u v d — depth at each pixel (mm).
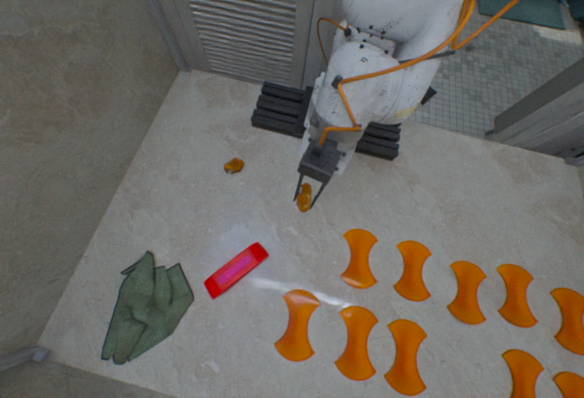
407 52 272
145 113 672
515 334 571
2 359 440
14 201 408
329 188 670
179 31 1041
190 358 521
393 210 658
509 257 632
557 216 678
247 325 548
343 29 434
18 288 450
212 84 768
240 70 1186
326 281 588
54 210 481
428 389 525
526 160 734
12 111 375
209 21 969
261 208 641
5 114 367
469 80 1867
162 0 924
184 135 702
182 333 536
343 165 351
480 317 570
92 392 446
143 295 537
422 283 589
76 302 546
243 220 628
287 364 527
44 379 447
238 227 621
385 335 556
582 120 986
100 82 511
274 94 724
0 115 362
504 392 530
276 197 653
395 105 273
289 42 983
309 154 280
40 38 387
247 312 557
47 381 444
